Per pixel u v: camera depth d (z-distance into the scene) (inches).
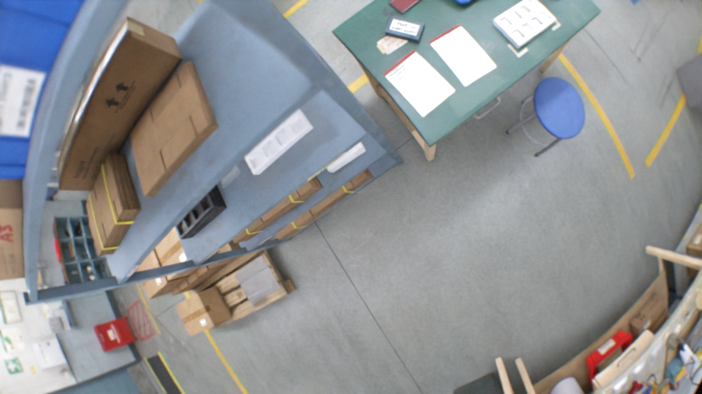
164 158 21.14
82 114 19.90
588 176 41.65
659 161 28.22
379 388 61.47
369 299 64.07
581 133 42.34
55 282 93.02
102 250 25.30
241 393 81.68
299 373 71.67
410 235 60.63
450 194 57.07
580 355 32.95
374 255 63.99
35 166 7.67
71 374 70.51
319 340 69.25
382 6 34.01
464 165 55.79
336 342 67.20
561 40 22.87
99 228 25.29
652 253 26.92
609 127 37.88
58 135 7.69
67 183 24.20
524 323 47.24
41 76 7.28
